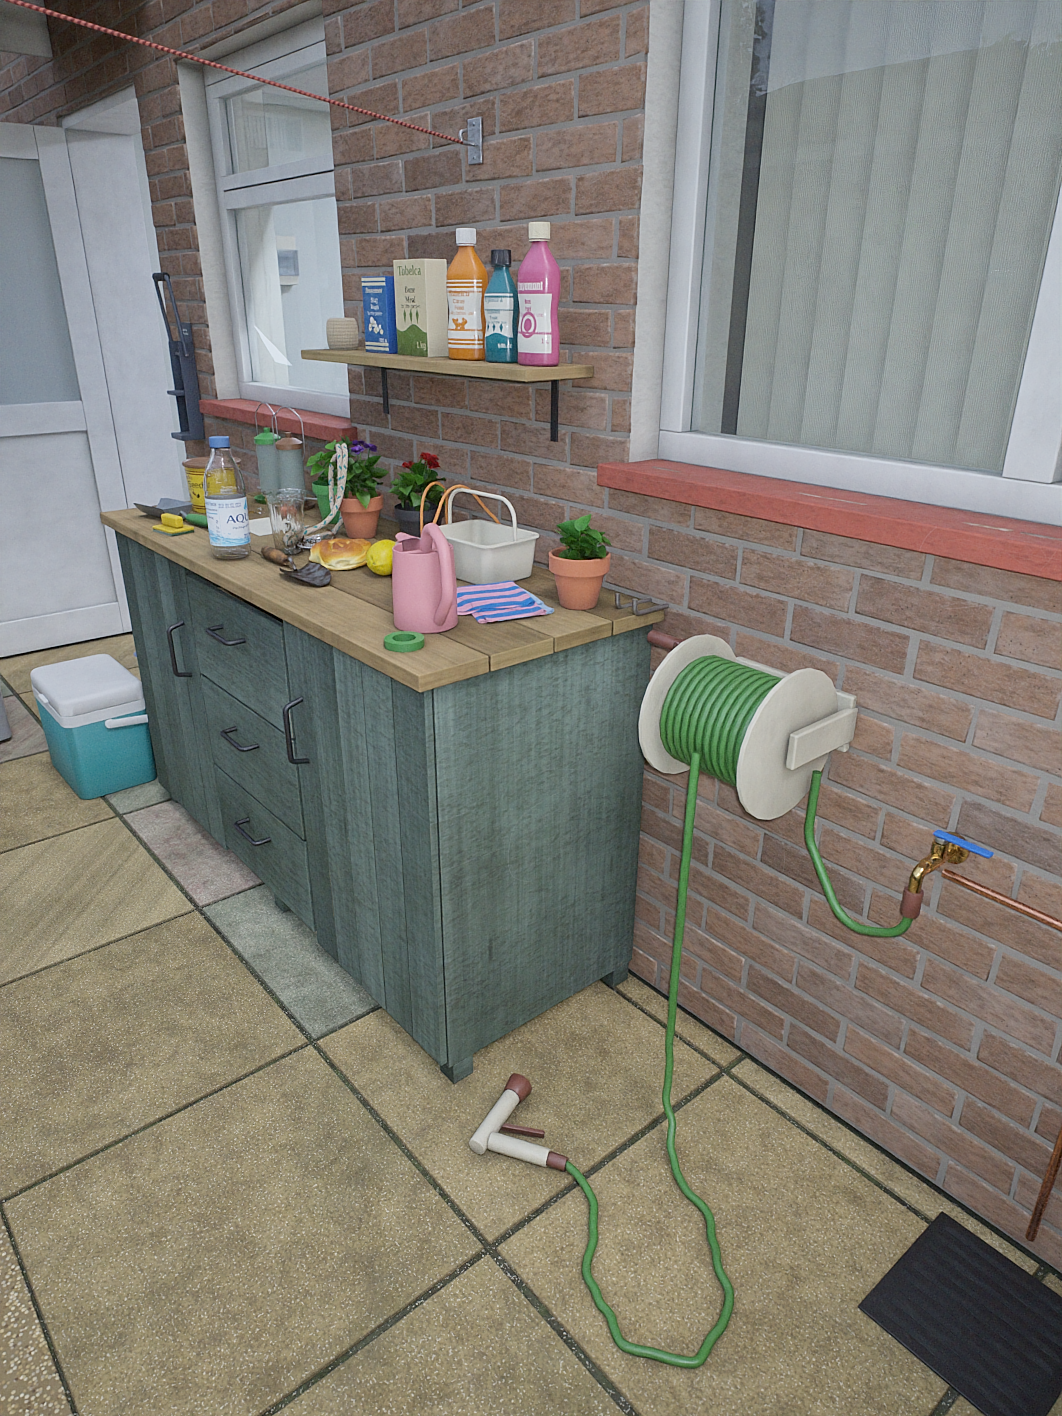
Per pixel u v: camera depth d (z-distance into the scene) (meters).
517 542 1.883
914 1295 1.465
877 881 1.581
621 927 2.069
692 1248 1.544
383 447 2.416
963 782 1.414
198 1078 1.878
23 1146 1.725
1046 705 1.288
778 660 1.622
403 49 1.956
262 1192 1.639
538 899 1.850
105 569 4.194
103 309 3.897
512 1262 1.521
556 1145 1.732
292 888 2.205
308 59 2.367
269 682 1.985
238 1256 1.529
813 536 1.501
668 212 1.651
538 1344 1.401
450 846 1.645
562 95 1.662
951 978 1.519
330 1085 1.862
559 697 1.704
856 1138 1.748
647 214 1.622
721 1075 1.896
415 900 1.718
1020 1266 1.515
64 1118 1.784
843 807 1.595
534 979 1.925
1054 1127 1.444
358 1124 1.775
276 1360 1.378
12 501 3.873
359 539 2.068
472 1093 1.845
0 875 2.532
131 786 2.985
